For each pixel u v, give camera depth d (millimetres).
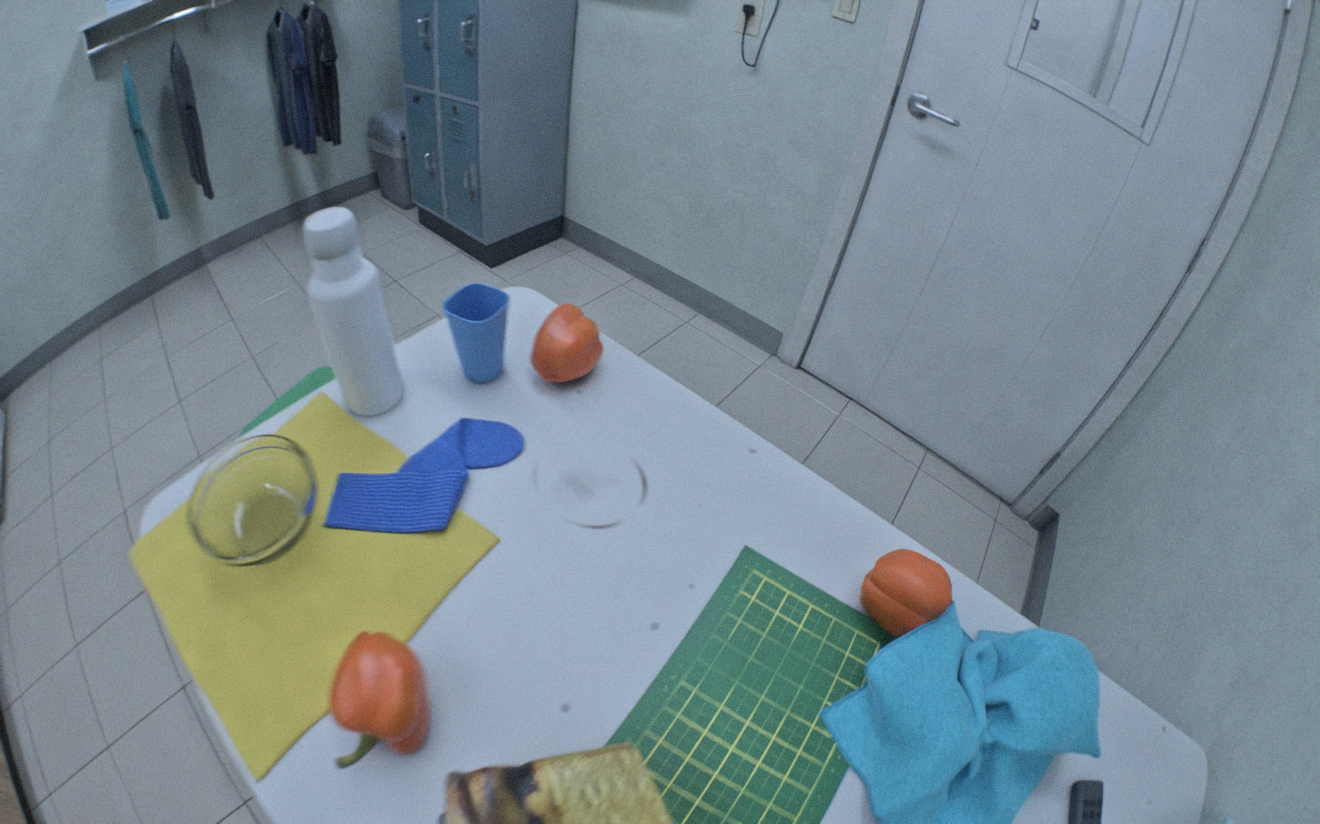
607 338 677
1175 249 805
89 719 629
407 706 293
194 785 653
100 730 627
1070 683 288
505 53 1516
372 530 442
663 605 435
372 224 2289
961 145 1105
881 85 1147
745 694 382
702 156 1658
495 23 1408
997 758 292
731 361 1838
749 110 1457
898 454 1617
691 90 1542
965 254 1251
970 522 1441
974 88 999
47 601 772
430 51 1597
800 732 360
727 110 1504
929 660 364
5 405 1151
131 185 1437
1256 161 516
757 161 1539
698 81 1507
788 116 1388
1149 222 833
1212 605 465
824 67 1231
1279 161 463
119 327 1594
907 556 420
